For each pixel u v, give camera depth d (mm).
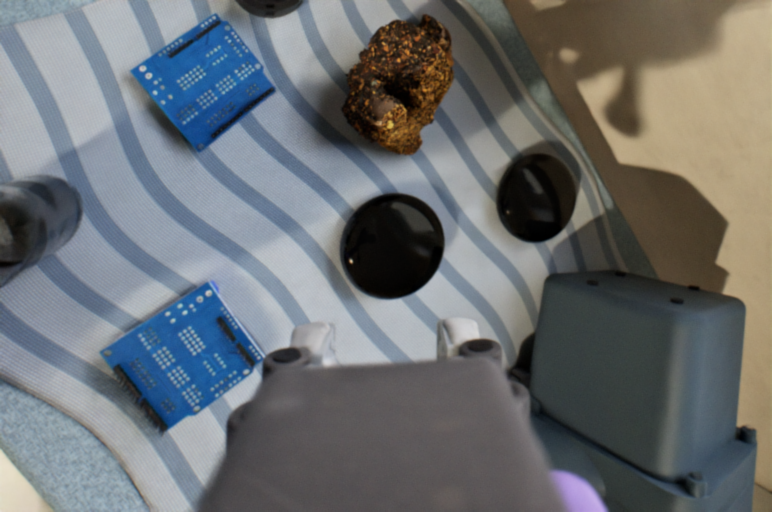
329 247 243
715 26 299
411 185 280
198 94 216
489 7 346
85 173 186
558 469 208
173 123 206
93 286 176
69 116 187
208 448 181
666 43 336
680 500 175
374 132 241
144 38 215
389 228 246
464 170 303
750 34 281
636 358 223
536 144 339
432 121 288
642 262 370
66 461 151
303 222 239
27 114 177
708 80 322
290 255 230
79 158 186
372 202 251
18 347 153
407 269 245
